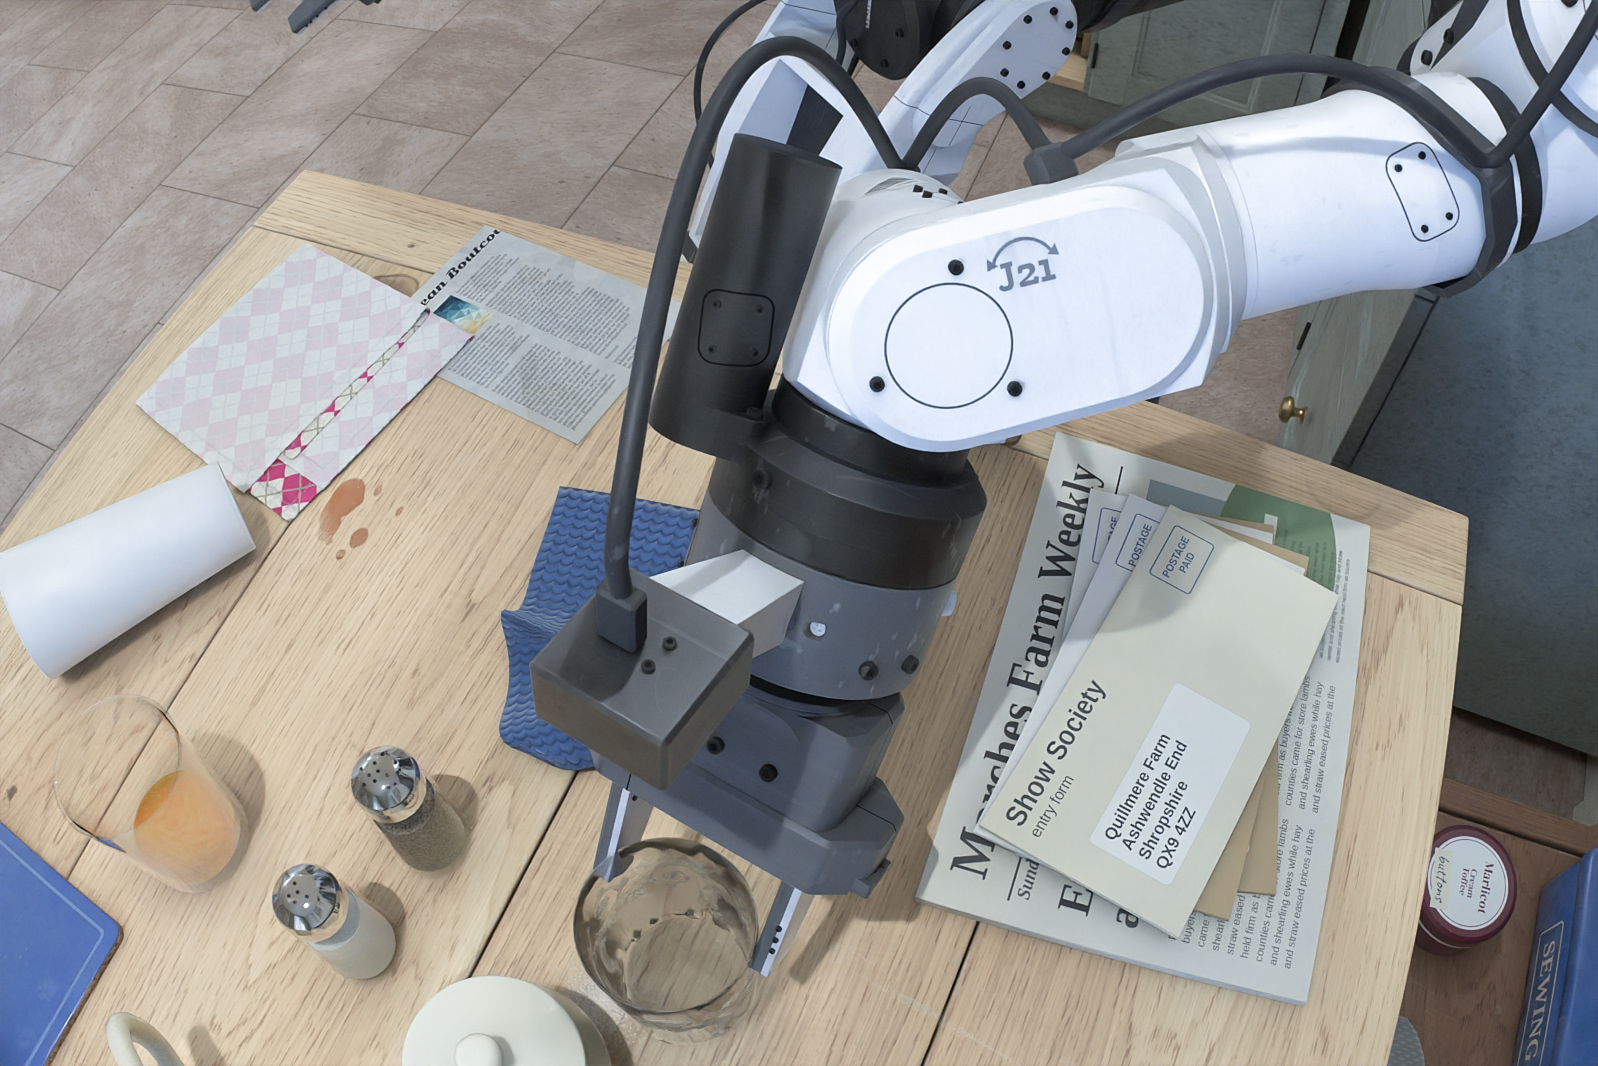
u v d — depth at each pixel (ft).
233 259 2.645
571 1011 1.546
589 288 2.536
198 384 2.396
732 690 1.015
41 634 1.852
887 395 1.062
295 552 2.171
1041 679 1.986
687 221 0.897
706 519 1.267
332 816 1.876
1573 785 4.396
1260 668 1.944
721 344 1.170
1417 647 2.027
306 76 7.322
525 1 7.701
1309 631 1.979
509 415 2.346
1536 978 2.518
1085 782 1.840
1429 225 1.084
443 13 7.672
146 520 1.964
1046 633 2.035
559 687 0.953
